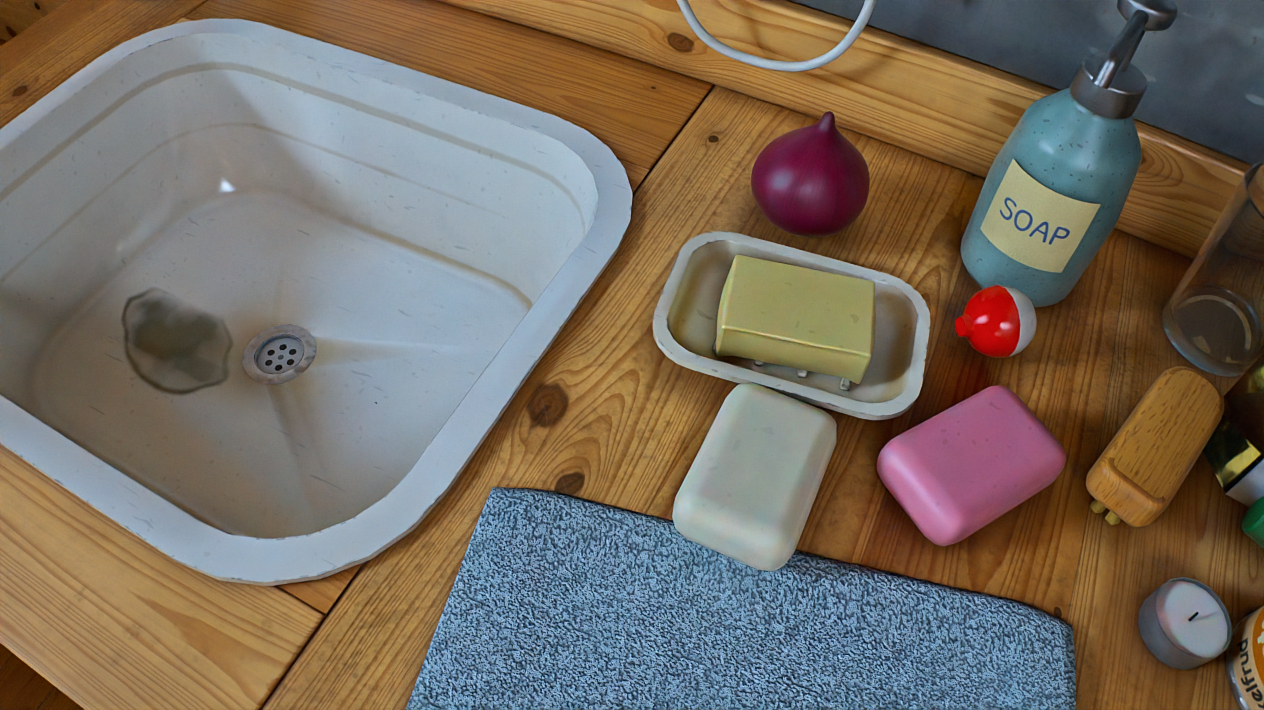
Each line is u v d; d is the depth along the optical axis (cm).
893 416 39.7
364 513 37.1
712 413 41.5
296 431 54.0
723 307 41.7
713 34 54.5
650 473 39.4
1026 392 43.0
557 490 38.7
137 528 36.0
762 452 36.8
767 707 32.8
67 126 54.9
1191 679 34.1
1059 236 41.4
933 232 49.8
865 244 48.9
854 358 40.7
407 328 59.4
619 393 42.0
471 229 60.0
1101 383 43.6
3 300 53.6
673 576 36.0
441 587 35.7
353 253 63.4
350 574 35.8
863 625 35.0
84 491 36.9
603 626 34.6
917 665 34.0
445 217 60.4
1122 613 35.9
